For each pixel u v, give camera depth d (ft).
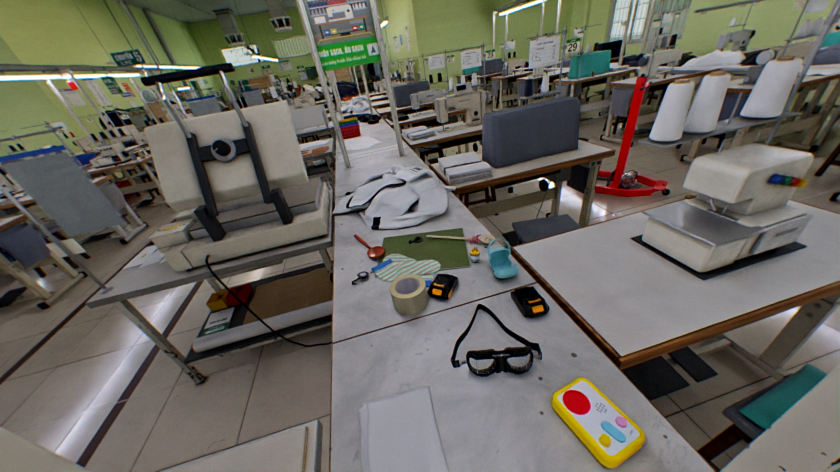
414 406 2.190
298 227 4.542
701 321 2.445
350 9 6.214
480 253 3.708
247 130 4.216
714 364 4.529
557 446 1.861
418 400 2.218
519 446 1.892
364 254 4.098
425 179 4.839
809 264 2.775
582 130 15.775
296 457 1.898
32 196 3.571
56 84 25.286
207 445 4.658
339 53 6.562
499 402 2.142
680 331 2.398
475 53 9.234
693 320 2.464
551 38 5.901
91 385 6.050
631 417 1.934
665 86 12.157
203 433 4.833
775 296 2.539
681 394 4.246
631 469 1.712
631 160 11.484
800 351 4.499
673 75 11.870
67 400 5.820
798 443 0.879
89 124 27.427
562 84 15.401
